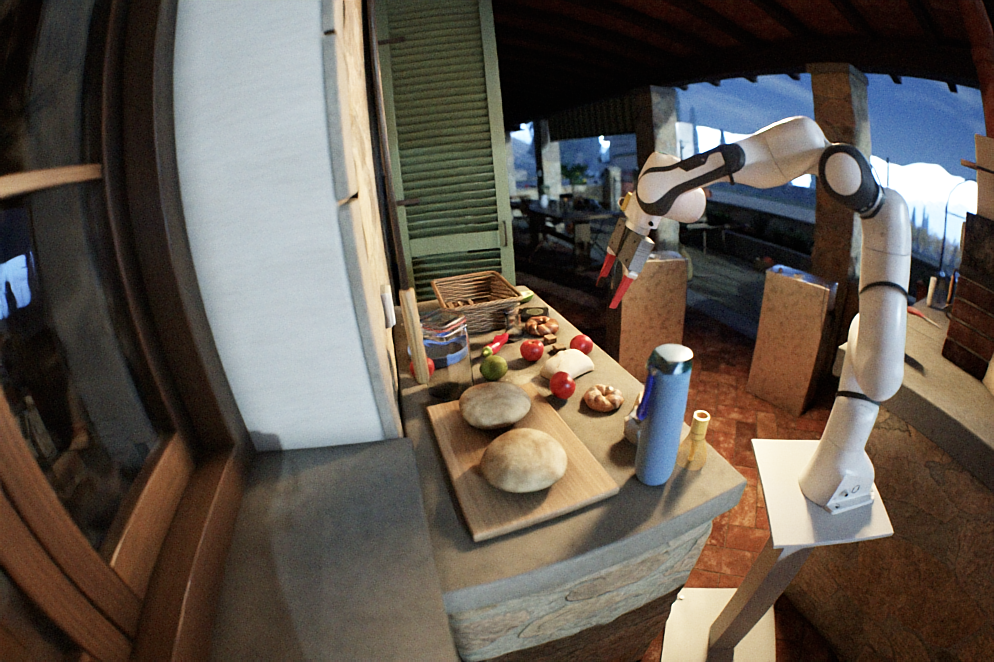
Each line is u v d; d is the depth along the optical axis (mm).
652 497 617
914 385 578
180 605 251
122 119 312
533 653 687
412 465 597
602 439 782
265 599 343
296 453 609
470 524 592
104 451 2019
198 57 362
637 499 619
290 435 610
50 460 1367
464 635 585
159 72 317
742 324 3271
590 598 635
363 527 474
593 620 680
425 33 1774
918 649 290
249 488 517
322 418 614
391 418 647
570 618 649
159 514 341
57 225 288
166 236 396
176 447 432
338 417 621
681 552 675
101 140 282
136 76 296
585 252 5069
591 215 4585
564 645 708
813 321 1780
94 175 281
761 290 4059
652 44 2903
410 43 1795
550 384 922
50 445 1406
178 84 368
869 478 527
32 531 122
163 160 371
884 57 1055
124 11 232
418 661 300
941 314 879
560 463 645
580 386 975
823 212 2020
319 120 458
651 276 2314
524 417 851
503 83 5272
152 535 310
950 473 417
